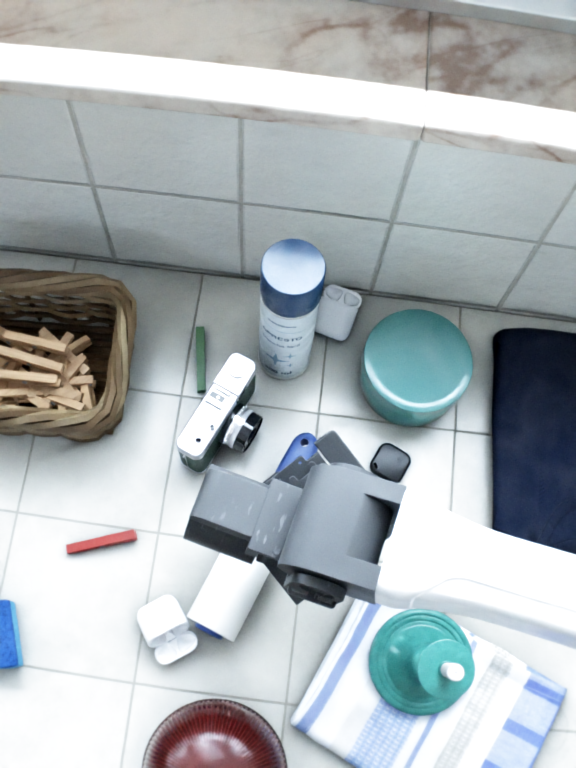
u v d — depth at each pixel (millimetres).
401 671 755
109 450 859
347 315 897
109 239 899
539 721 758
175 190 793
